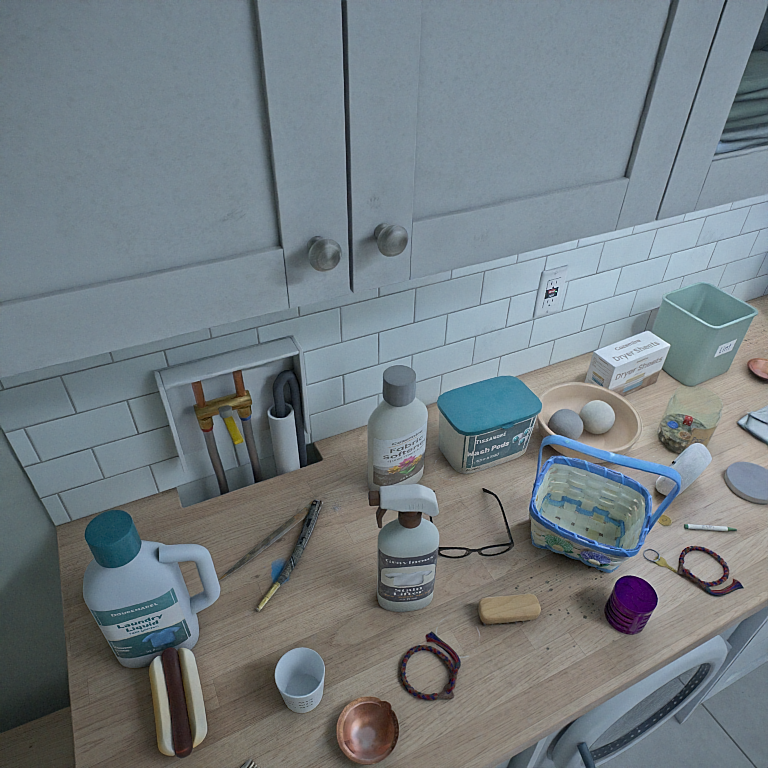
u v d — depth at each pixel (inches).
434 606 37.65
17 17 15.91
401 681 34.06
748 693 68.83
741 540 41.77
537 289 49.90
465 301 46.98
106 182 19.20
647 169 29.32
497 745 31.56
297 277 24.05
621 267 53.14
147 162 19.40
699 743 64.73
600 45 24.39
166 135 19.18
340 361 44.82
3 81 16.56
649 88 26.80
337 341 43.56
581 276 51.43
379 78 20.84
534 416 44.69
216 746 31.37
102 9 16.60
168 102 18.66
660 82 26.50
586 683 34.09
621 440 47.99
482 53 22.33
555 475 41.84
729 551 41.06
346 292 25.57
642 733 55.47
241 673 34.30
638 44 25.19
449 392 46.14
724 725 66.15
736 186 33.21
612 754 54.28
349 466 46.70
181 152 19.68
